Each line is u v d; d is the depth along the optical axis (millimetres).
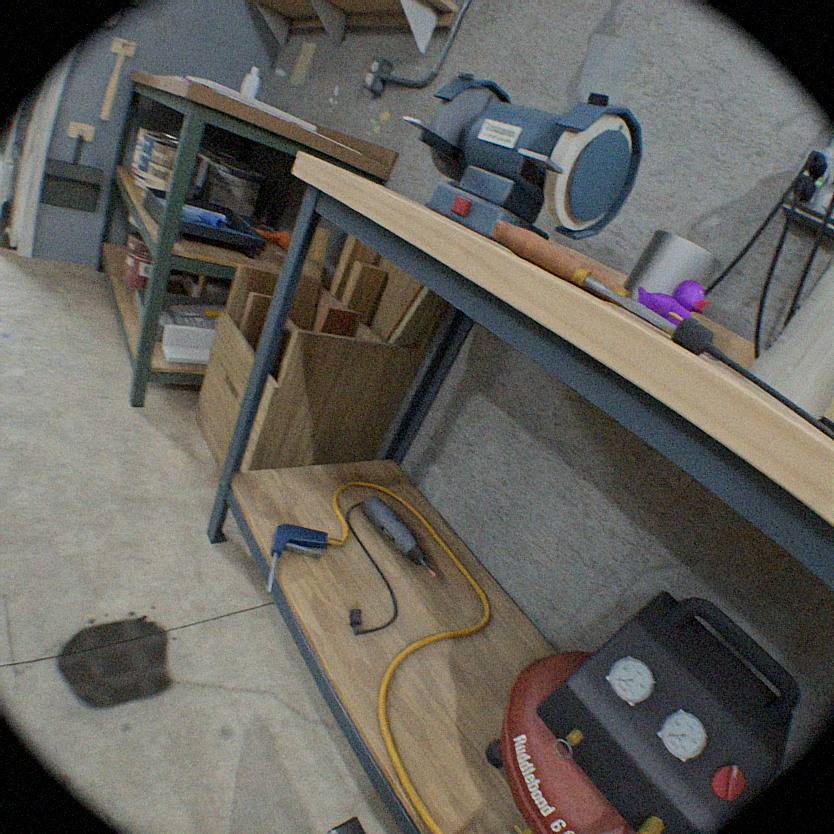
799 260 615
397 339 1121
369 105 1372
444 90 639
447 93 631
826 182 529
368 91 1379
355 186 558
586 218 580
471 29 1066
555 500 929
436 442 1173
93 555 851
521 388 986
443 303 1127
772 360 381
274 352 842
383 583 873
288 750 713
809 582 607
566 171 521
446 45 1112
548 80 916
